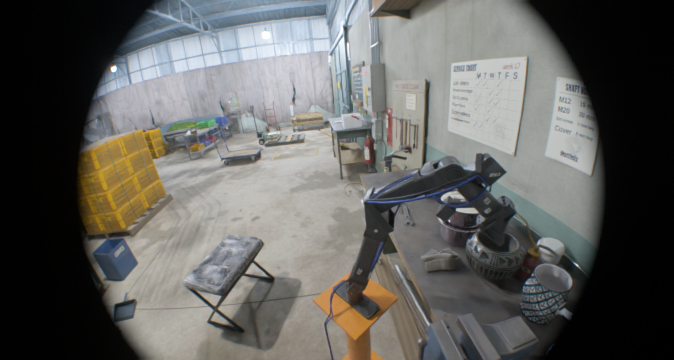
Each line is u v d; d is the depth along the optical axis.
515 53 0.875
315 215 3.036
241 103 9.379
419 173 0.602
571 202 0.728
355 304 0.837
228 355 1.427
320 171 4.569
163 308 1.794
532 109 0.853
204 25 7.823
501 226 0.569
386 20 2.338
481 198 0.557
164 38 7.951
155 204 3.830
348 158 4.221
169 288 2.010
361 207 3.118
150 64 8.402
